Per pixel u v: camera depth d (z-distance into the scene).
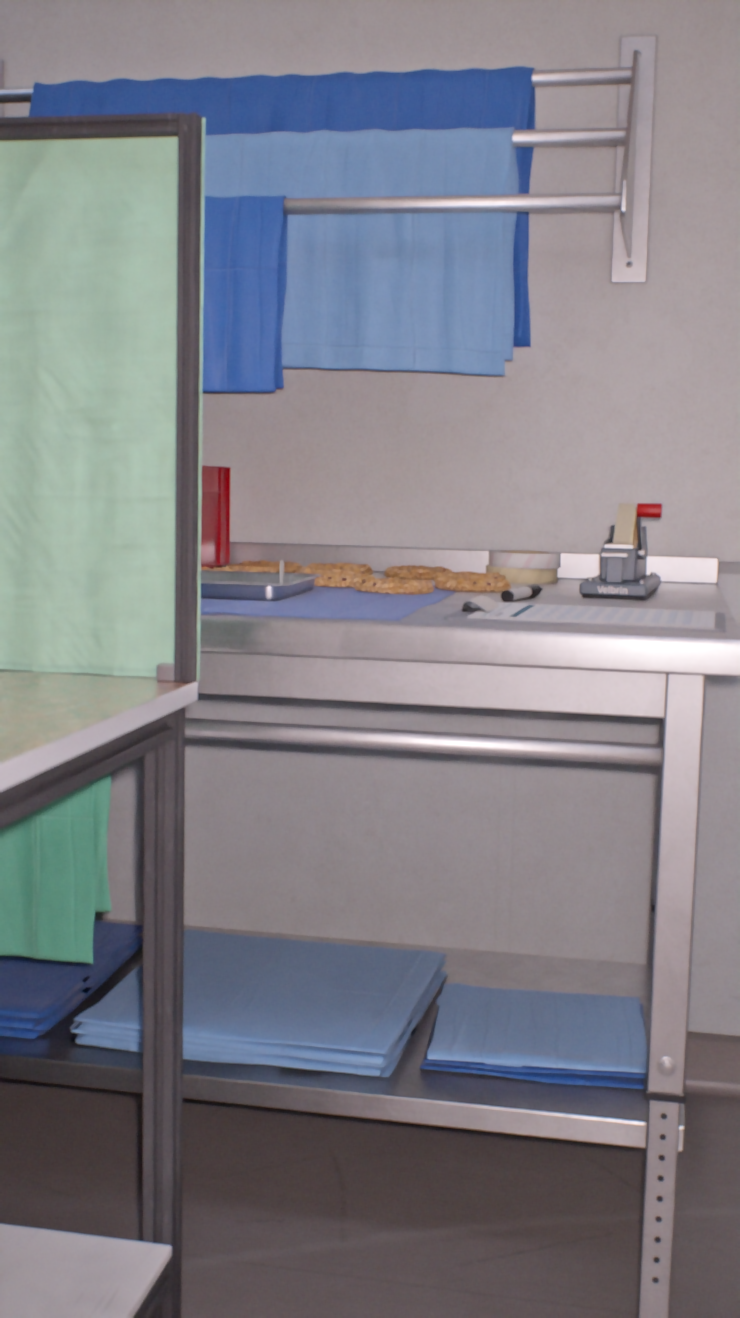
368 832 2.651
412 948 2.541
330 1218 2.099
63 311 1.533
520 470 2.523
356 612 1.754
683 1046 1.672
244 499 2.627
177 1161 1.585
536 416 2.507
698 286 2.430
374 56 2.492
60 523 1.561
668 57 2.398
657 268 2.440
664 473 2.476
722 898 2.537
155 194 1.500
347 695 1.714
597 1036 2.088
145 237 1.507
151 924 1.536
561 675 1.661
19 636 1.588
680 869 1.649
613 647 1.583
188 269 1.477
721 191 2.405
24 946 1.835
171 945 1.535
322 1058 1.981
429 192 2.249
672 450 2.469
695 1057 2.574
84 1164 2.246
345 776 2.648
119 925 2.517
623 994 2.333
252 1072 1.993
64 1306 1.453
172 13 2.553
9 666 1.597
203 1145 2.320
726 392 2.440
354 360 2.294
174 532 1.543
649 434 2.473
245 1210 2.116
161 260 1.509
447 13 2.460
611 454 2.490
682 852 1.647
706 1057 2.570
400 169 2.253
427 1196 2.170
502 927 2.620
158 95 2.414
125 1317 1.438
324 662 1.715
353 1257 1.994
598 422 2.488
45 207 1.522
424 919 2.649
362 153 2.261
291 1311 1.861
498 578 2.272
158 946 1.546
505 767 2.586
